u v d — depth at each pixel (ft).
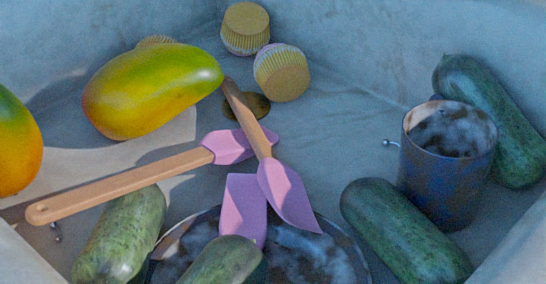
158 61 2.147
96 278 1.543
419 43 2.161
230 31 2.518
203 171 2.127
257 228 1.775
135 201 1.759
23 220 1.981
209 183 2.082
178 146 2.228
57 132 2.306
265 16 2.561
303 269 1.785
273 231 1.867
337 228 1.833
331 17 2.389
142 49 2.210
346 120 2.311
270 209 1.898
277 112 2.359
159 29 2.659
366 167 2.119
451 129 1.938
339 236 1.806
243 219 1.812
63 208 1.616
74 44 2.384
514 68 1.954
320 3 2.393
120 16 2.483
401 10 2.145
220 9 2.843
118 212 1.712
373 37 2.292
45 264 1.205
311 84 2.488
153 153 2.204
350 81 2.480
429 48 2.142
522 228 1.221
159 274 1.739
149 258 1.679
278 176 1.896
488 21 1.937
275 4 2.571
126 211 1.716
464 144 1.942
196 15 2.780
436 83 1.988
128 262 1.572
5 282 1.122
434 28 2.088
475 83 1.924
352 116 2.328
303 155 2.173
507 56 1.950
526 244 1.153
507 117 1.916
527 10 1.852
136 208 1.737
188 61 2.167
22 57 2.248
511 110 1.926
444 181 1.746
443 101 1.884
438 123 1.934
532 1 1.850
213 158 2.019
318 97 2.422
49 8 2.243
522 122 1.927
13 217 1.992
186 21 2.752
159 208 1.812
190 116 2.356
